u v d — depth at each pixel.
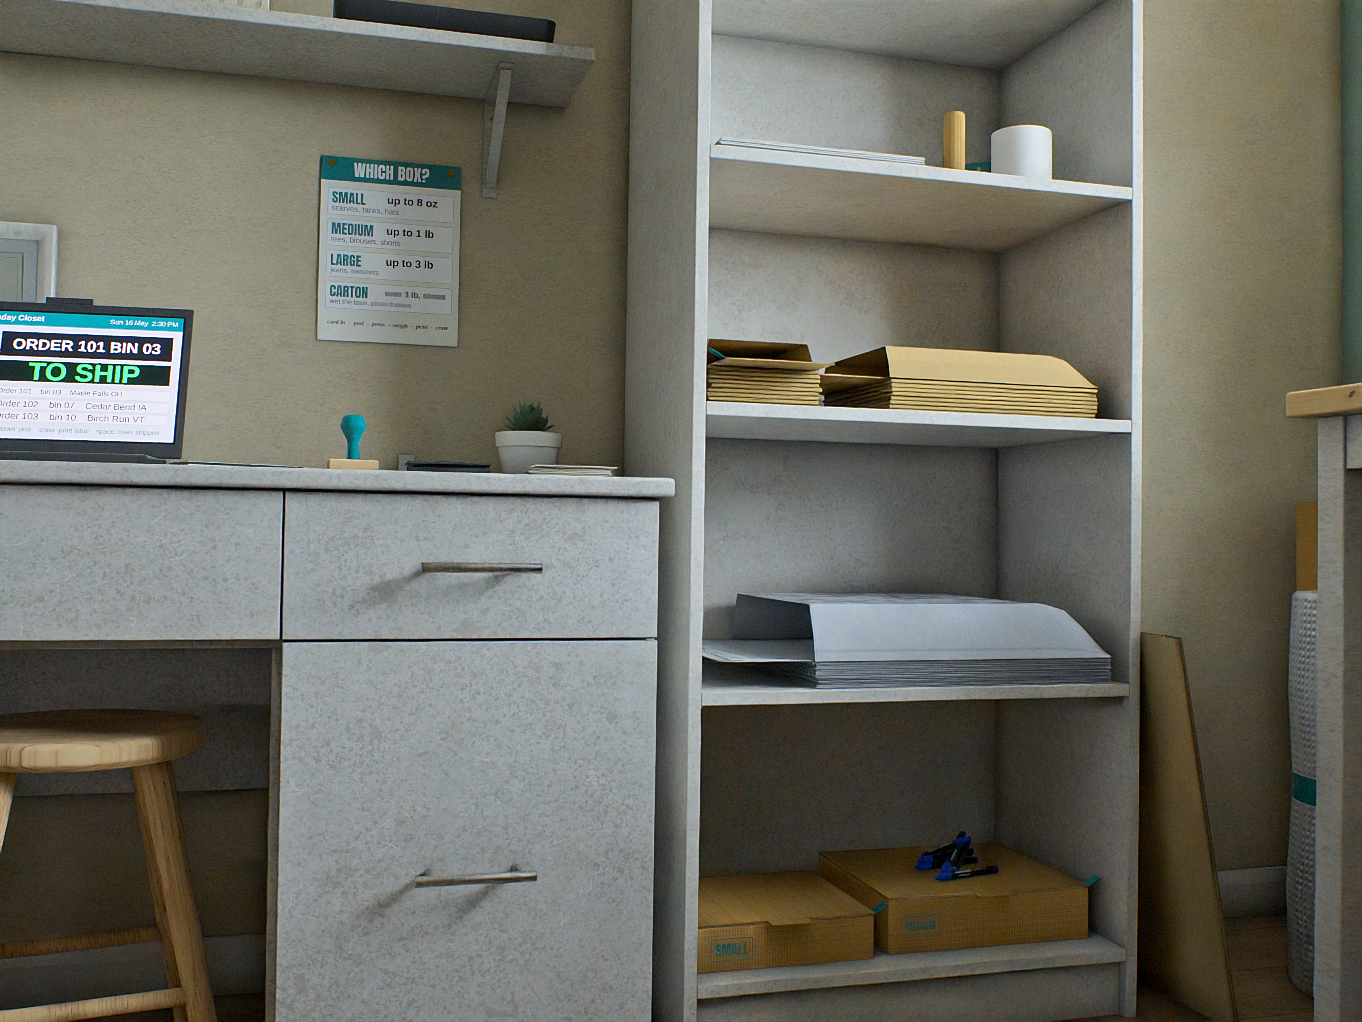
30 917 1.825
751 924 1.746
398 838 1.420
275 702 1.408
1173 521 2.348
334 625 1.406
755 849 2.098
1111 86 1.930
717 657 1.767
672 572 1.766
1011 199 1.887
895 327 2.184
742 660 1.730
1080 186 1.852
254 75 1.926
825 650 1.745
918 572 2.186
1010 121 2.214
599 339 2.066
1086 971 1.846
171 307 1.893
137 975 1.850
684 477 1.719
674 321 1.784
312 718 1.398
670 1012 1.727
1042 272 2.106
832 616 1.765
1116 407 1.903
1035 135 1.919
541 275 2.043
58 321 1.707
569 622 1.476
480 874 1.404
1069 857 1.993
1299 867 1.961
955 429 1.859
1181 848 1.851
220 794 1.898
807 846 2.123
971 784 2.205
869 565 2.162
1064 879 1.919
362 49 1.816
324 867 1.398
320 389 1.948
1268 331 2.413
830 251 2.155
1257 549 2.396
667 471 1.802
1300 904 1.953
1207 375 2.374
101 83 1.873
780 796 2.112
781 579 2.120
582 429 2.056
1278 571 2.408
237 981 1.887
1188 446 2.360
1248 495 2.393
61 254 1.854
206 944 1.882
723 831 2.084
